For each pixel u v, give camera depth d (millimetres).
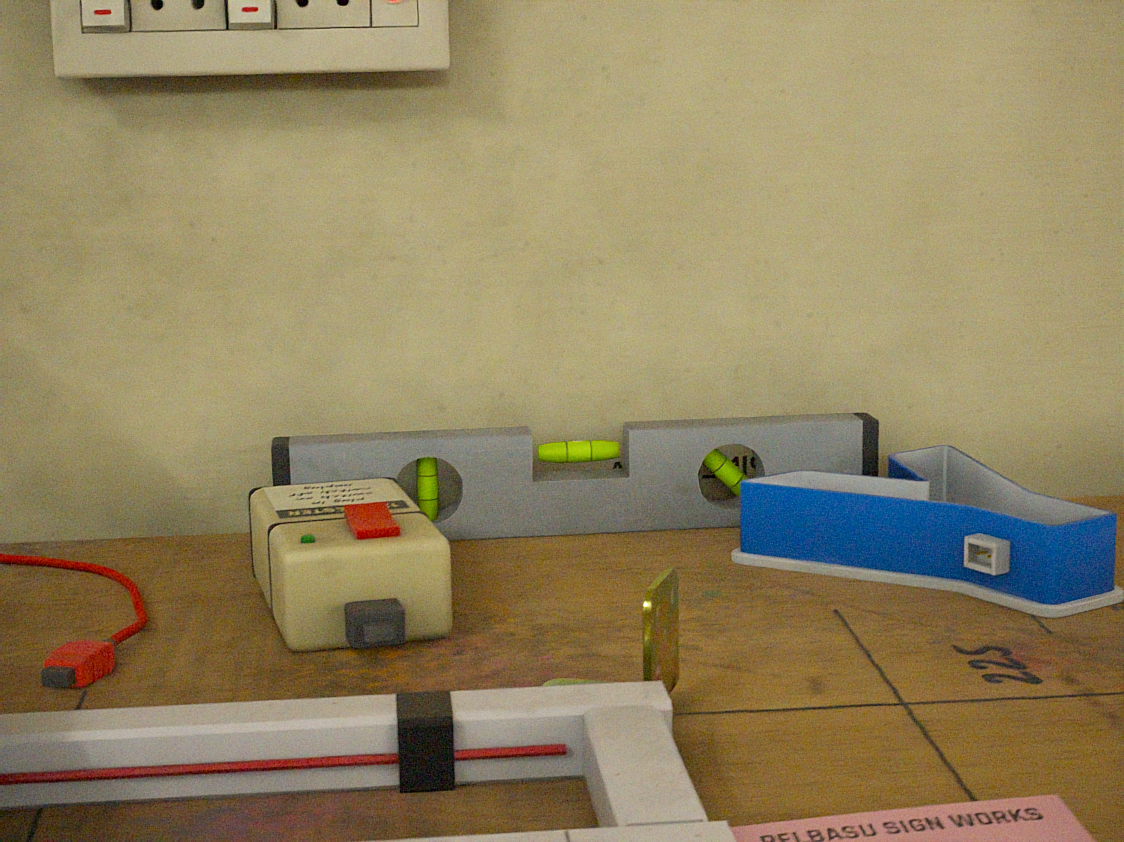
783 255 972
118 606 825
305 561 745
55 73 886
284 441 914
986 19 959
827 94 959
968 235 979
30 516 961
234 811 595
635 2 941
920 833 551
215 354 954
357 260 952
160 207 938
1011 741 641
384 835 574
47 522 962
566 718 610
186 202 939
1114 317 995
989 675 709
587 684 698
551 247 960
